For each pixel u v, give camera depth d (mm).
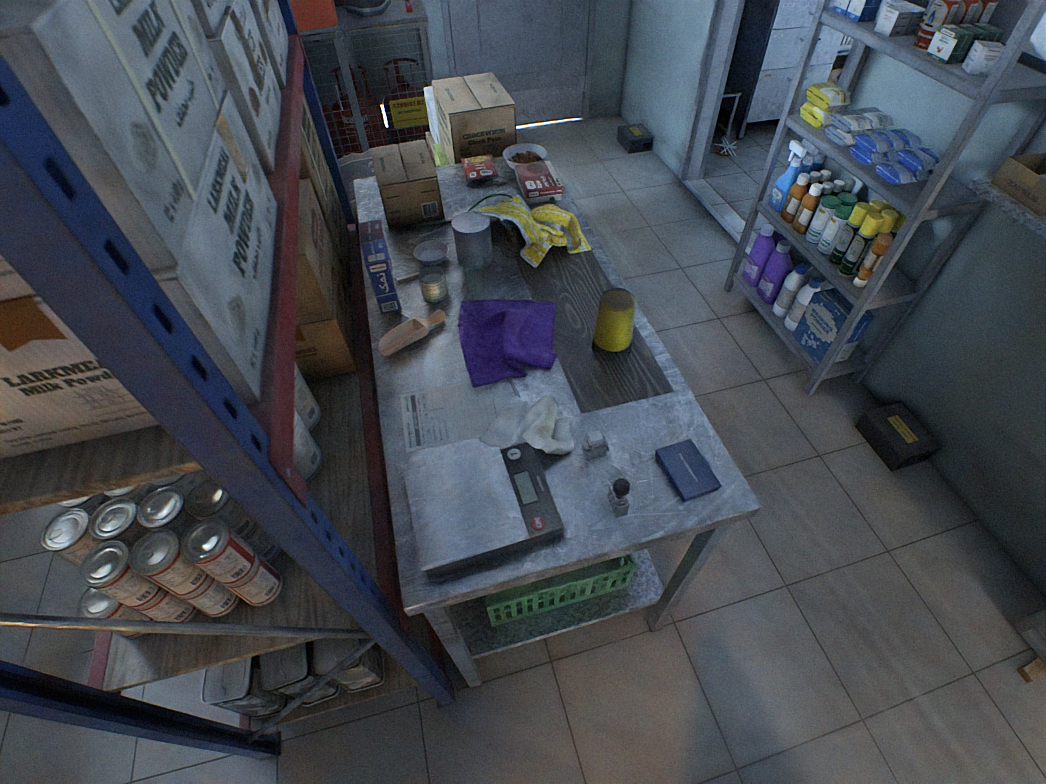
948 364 1777
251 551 873
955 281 1685
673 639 1562
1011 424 1605
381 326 1221
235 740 1277
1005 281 1529
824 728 1403
